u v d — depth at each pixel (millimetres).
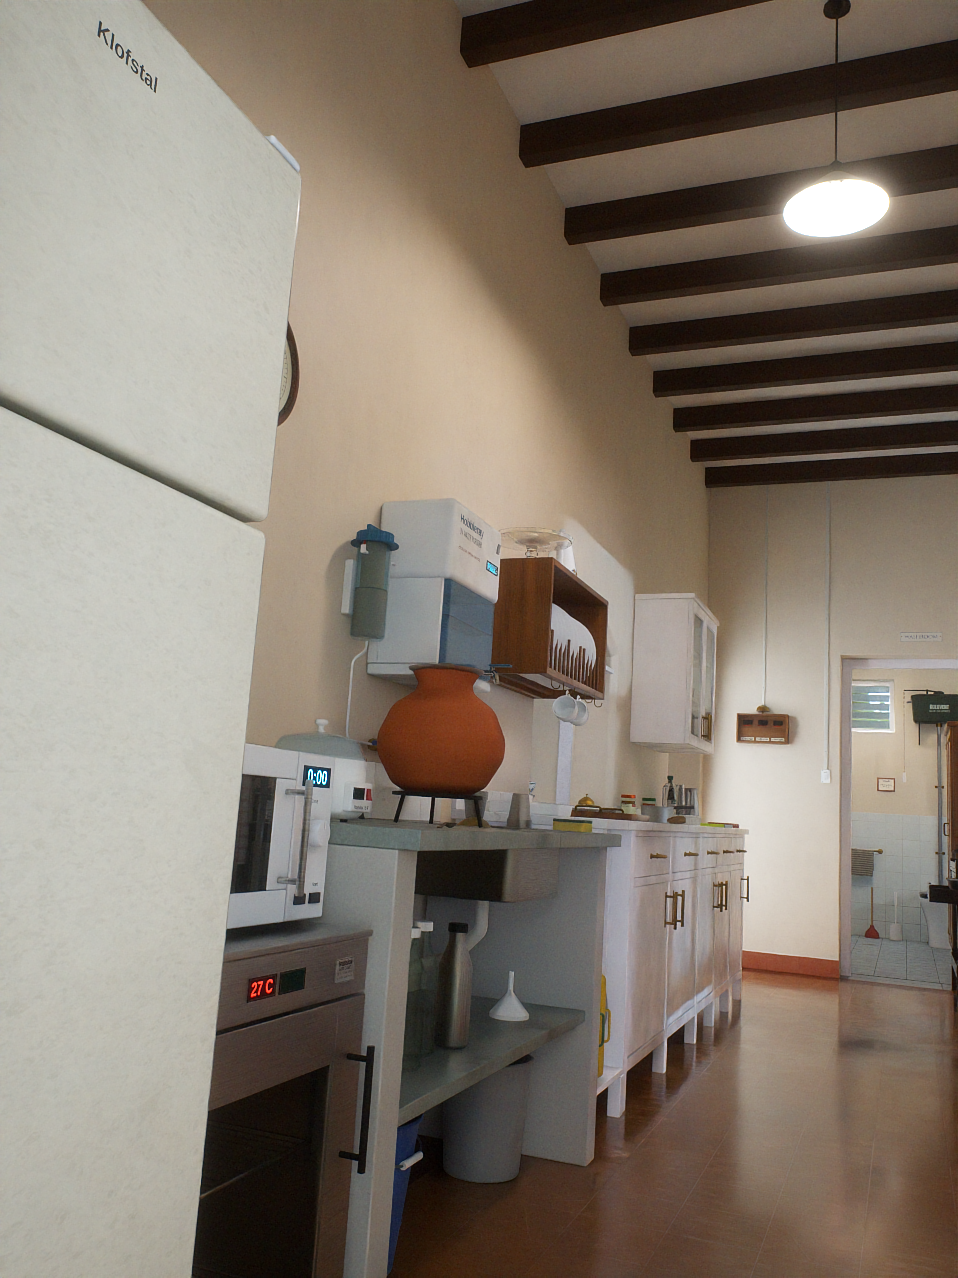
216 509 1086
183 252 994
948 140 3814
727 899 5249
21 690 810
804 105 3488
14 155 806
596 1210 2450
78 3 869
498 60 3372
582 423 4603
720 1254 2243
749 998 5689
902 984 6633
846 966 6889
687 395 6218
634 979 3452
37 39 828
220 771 1044
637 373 5557
